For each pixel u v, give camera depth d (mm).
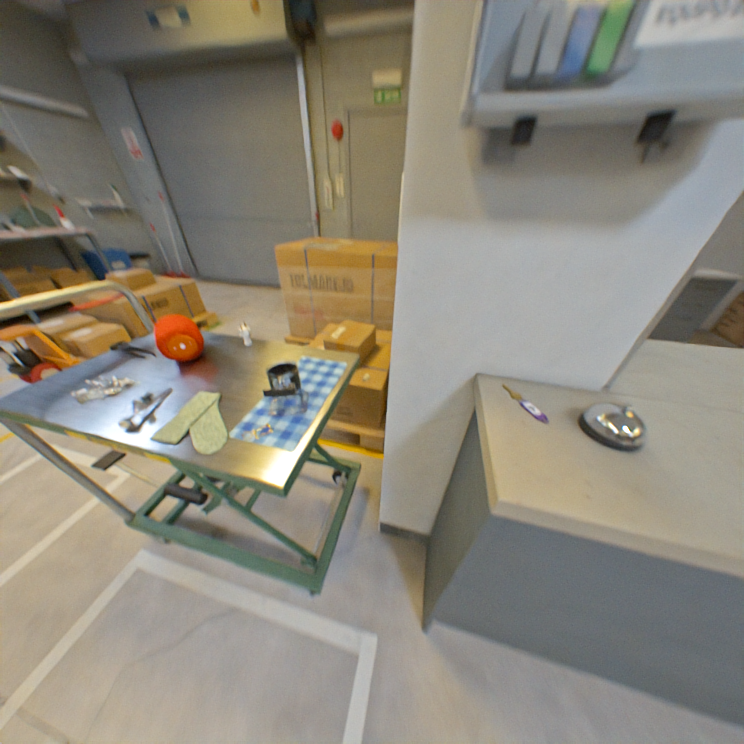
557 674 786
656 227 355
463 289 465
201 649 814
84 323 2100
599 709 733
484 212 394
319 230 3541
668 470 354
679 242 358
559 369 504
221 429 548
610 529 293
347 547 1063
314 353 842
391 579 976
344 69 2617
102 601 904
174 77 2973
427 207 409
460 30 303
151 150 3464
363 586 956
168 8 2408
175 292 2476
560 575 457
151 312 2289
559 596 502
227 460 490
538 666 799
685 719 721
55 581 950
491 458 366
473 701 740
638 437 365
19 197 2944
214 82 2905
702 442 398
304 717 711
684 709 736
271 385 559
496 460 362
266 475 465
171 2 2380
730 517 301
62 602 901
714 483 339
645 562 375
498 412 446
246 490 1262
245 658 800
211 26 2403
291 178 3255
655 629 479
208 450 502
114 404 616
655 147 311
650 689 661
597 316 435
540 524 321
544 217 379
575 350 476
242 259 4068
